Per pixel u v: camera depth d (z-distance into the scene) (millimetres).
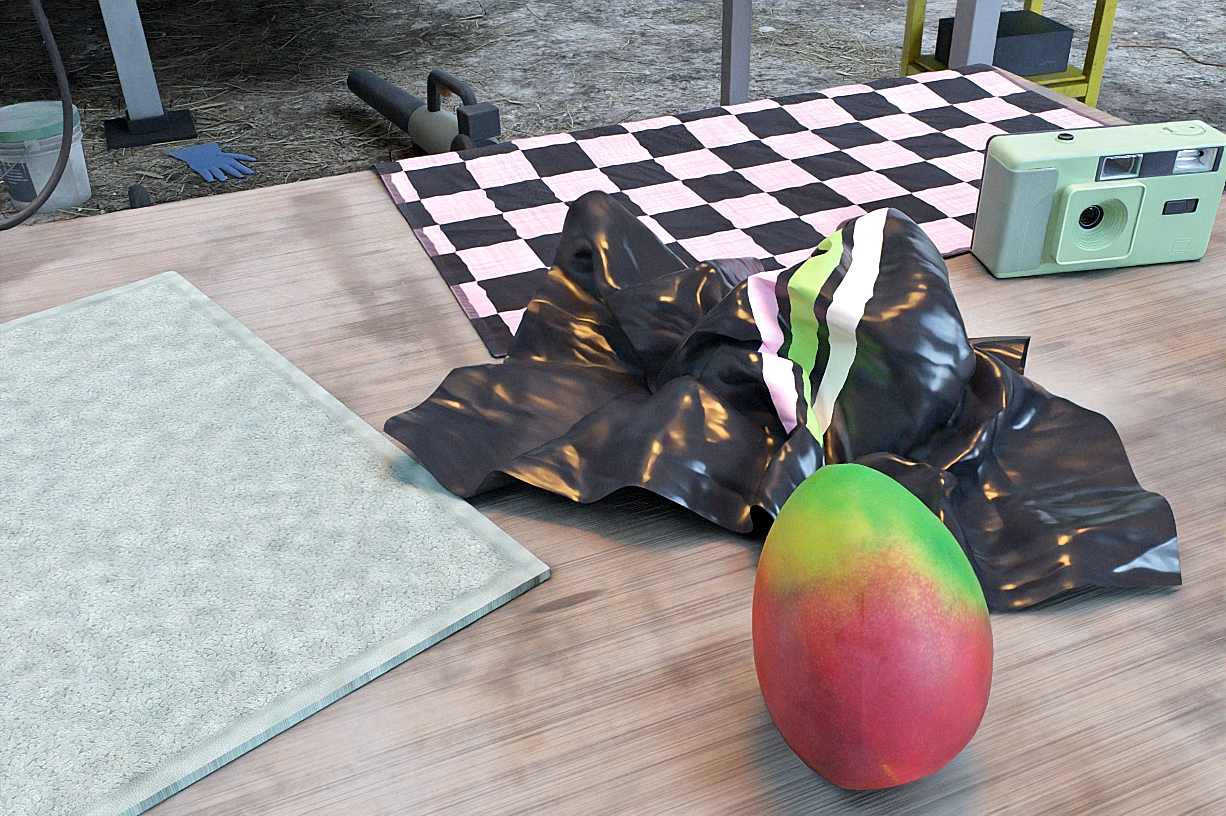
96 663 366
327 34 3777
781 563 297
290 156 2854
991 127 760
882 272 436
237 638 373
